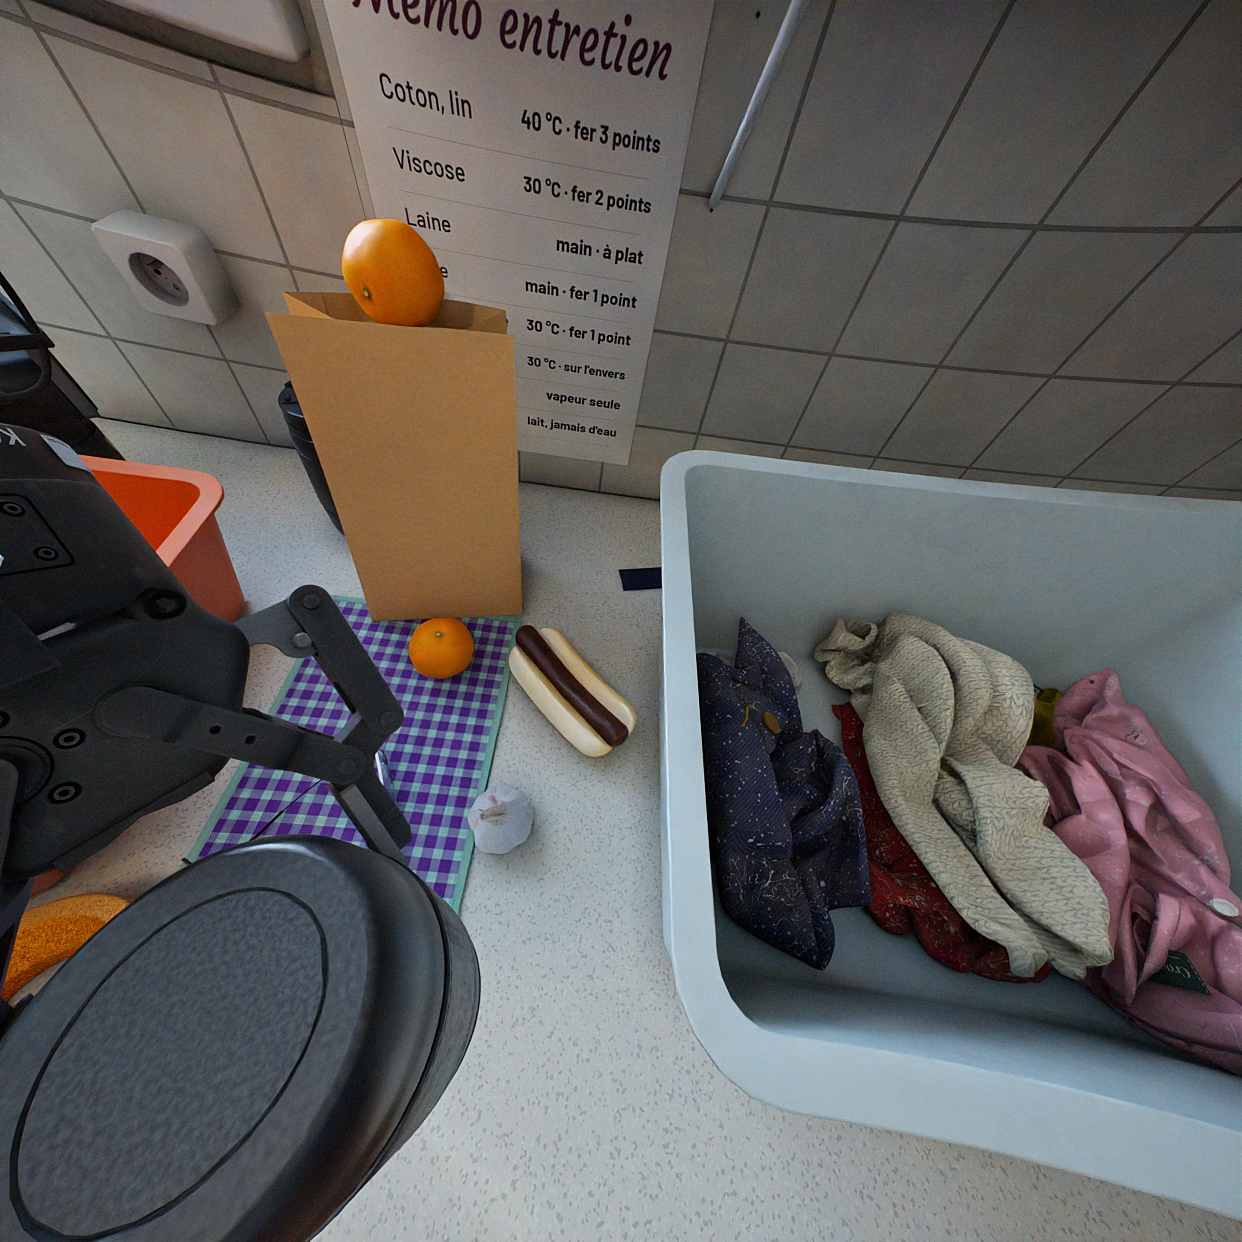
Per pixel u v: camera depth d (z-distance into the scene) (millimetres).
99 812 144
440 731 468
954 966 382
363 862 133
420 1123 180
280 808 418
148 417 664
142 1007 112
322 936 120
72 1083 106
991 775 387
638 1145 333
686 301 500
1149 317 497
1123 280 475
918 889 388
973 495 404
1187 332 506
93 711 145
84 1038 110
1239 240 458
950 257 463
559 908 398
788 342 523
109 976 115
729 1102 348
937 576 463
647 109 403
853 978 390
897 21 371
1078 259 464
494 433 406
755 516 426
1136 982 368
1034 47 380
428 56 395
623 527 657
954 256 462
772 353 532
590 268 484
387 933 123
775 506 418
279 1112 104
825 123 404
